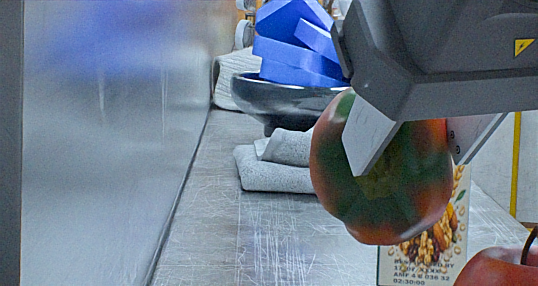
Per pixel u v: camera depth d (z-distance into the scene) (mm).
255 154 1067
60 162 353
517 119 5641
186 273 689
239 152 1112
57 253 353
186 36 992
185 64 991
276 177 965
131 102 556
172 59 829
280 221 856
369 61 478
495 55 482
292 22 1353
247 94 1277
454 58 474
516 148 5653
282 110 1250
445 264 670
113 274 504
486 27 465
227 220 850
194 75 1151
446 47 466
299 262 731
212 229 816
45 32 321
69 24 362
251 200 934
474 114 506
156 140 711
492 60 484
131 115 558
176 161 912
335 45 498
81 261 405
